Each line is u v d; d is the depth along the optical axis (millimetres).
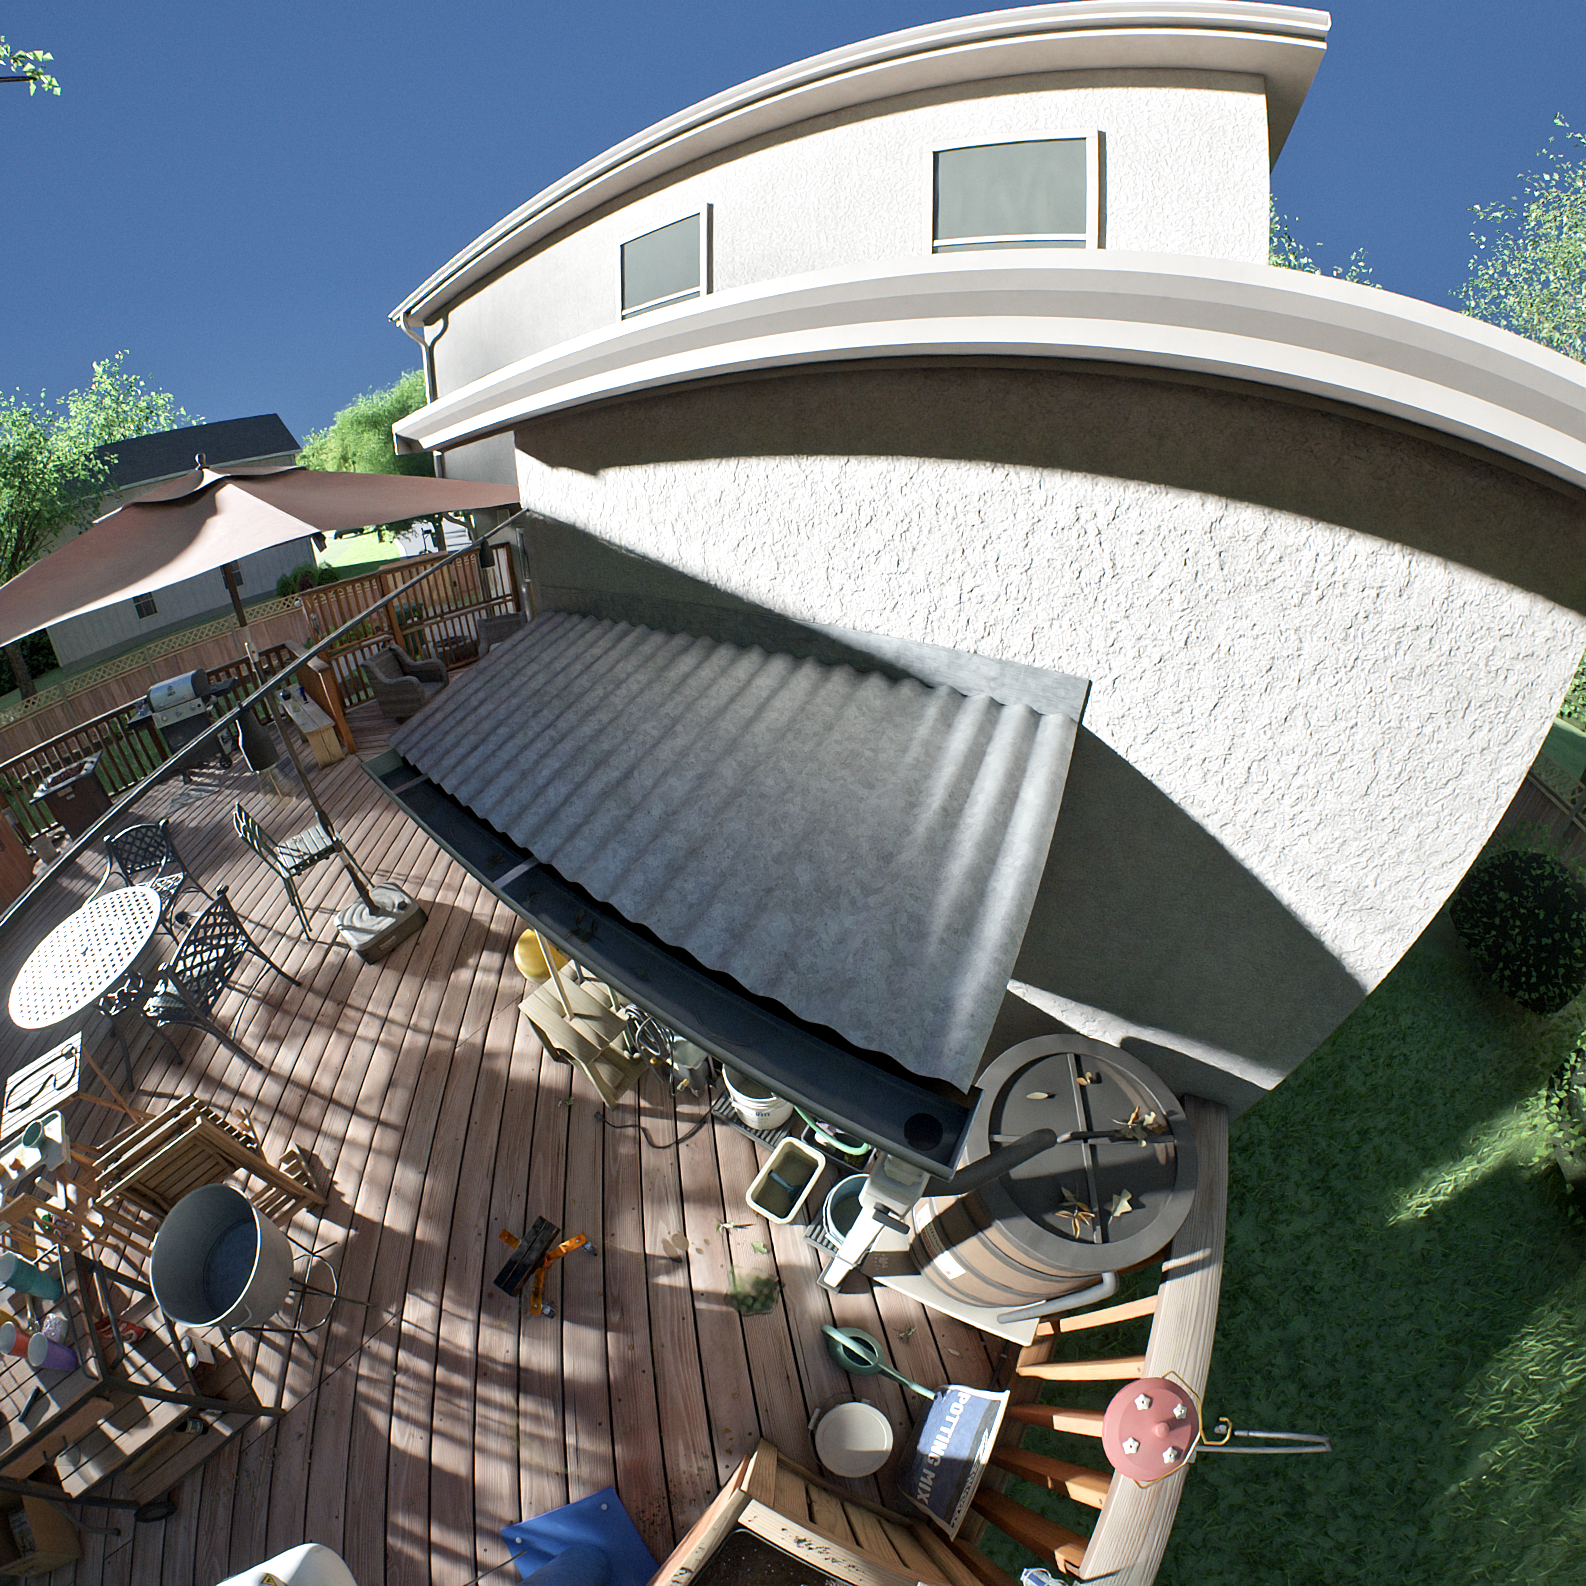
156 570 770
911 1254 1154
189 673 3791
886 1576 278
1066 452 693
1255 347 332
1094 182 1852
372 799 3864
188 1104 938
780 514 1011
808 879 736
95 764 2962
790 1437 858
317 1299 937
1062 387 650
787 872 741
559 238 3790
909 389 773
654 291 3627
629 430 1110
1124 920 963
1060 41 1305
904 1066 532
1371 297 222
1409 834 570
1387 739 558
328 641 554
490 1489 578
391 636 5764
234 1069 1631
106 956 1316
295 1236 1107
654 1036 1594
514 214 3432
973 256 403
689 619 1256
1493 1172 1077
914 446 816
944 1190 640
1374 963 661
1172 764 797
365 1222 1259
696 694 1104
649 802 881
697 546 1155
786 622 1111
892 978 615
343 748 4681
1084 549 744
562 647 1367
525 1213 1462
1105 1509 293
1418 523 429
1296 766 667
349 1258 1117
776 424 925
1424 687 497
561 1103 1897
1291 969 776
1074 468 697
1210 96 1224
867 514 917
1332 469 481
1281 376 343
